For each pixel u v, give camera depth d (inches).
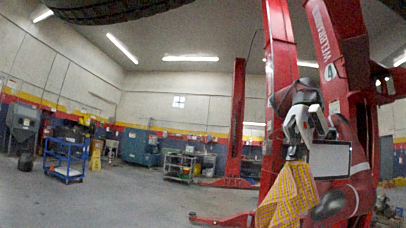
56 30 162.71
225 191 172.76
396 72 29.10
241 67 244.07
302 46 193.63
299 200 10.99
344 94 39.32
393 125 168.78
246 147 275.31
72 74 206.94
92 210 75.96
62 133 170.55
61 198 75.22
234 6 151.83
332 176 20.06
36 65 143.75
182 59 275.67
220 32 198.43
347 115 37.50
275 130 78.62
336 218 15.48
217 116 295.39
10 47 102.96
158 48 250.70
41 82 155.09
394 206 45.43
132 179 169.20
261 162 240.07
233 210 115.50
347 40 18.36
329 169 20.33
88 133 250.46
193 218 88.13
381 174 182.53
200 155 256.90
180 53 261.37
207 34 205.77
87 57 232.41
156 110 316.09
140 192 131.31
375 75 35.60
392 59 110.19
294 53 89.00
